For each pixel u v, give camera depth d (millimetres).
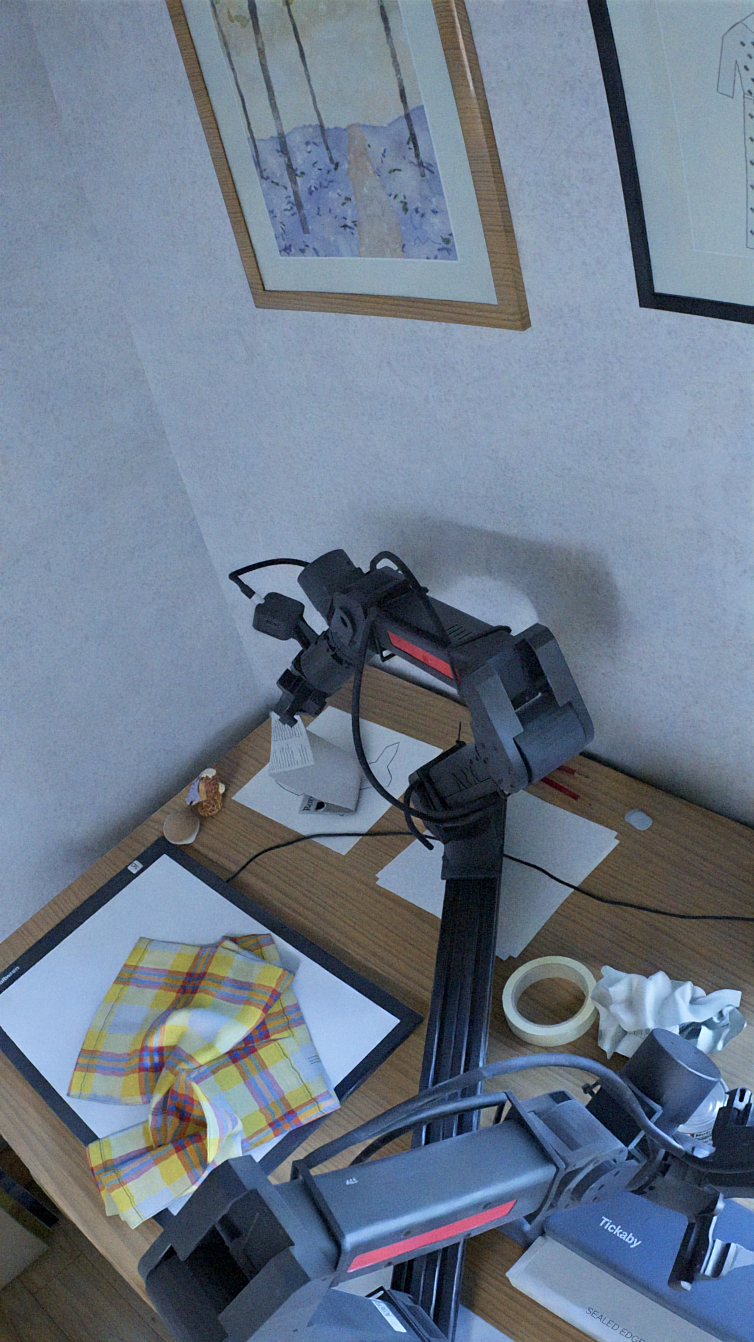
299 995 1079
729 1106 689
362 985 1073
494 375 1021
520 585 1207
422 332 1052
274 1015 1062
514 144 808
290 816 1317
